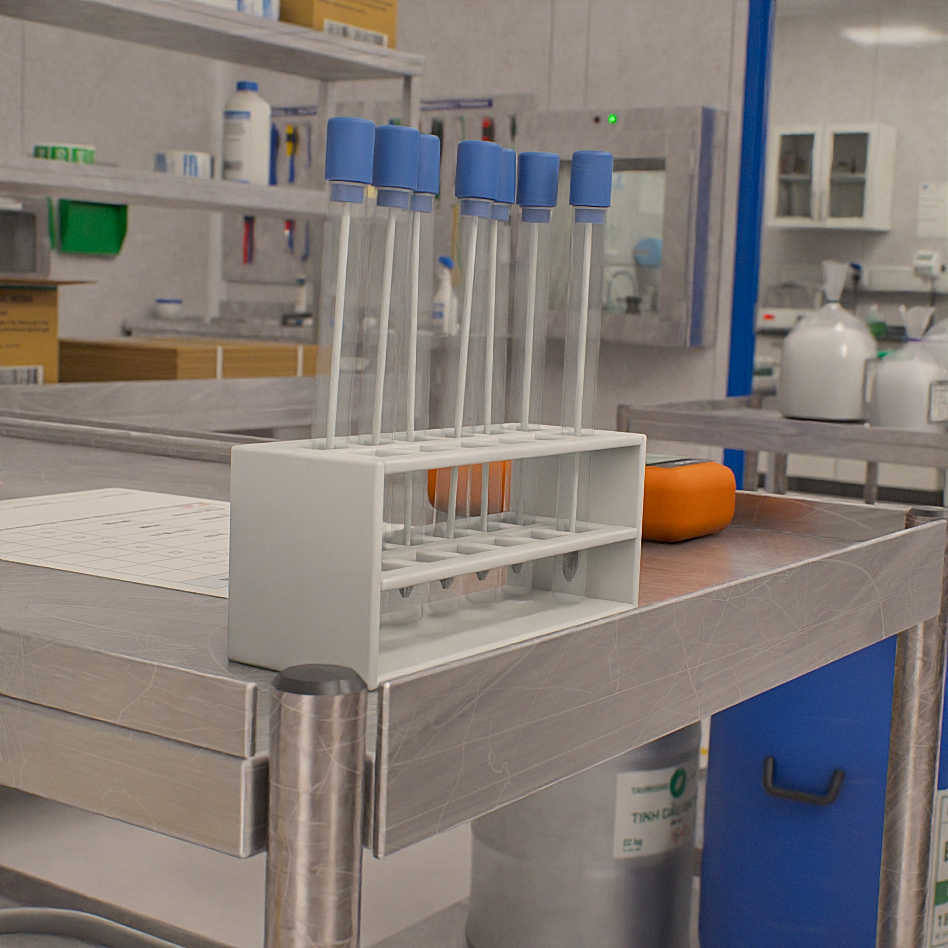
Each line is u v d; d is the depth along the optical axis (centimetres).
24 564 67.0
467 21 577.2
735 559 75.7
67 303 591.9
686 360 537.4
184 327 593.9
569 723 49.0
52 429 107.4
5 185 270.9
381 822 41.4
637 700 52.6
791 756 174.1
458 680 43.6
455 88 582.3
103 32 305.7
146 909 264.9
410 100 350.1
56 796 45.0
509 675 45.8
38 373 313.8
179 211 634.5
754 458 281.8
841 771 171.3
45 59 572.5
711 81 524.6
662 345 520.1
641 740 53.1
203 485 95.7
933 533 76.3
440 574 50.3
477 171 55.6
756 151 519.5
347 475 47.8
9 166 261.9
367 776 41.7
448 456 50.1
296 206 321.2
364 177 50.0
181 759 42.0
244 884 277.7
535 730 47.3
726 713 182.3
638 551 61.2
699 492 79.7
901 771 80.3
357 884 40.8
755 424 229.4
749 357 527.3
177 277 637.2
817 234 937.6
